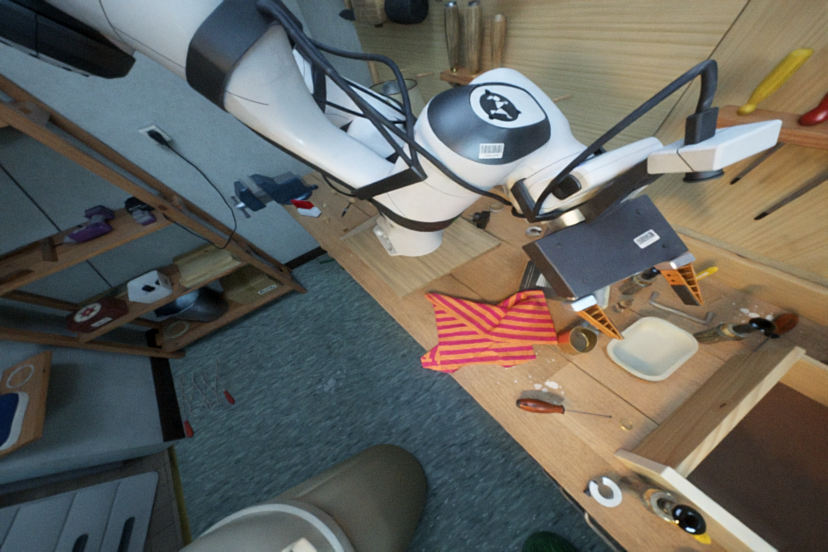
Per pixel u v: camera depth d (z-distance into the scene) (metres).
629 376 0.462
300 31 0.156
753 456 0.370
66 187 0.969
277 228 1.584
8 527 0.792
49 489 1.231
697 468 0.370
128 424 1.150
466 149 0.182
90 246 0.948
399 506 0.706
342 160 0.261
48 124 0.840
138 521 1.058
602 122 0.485
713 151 0.126
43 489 1.234
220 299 1.585
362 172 0.271
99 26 0.166
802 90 0.307
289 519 0.464
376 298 0.645
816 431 0.376
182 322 1.585
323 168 0.267
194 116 1.011
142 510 1.084
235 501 1.097
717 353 0.464
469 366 0.512
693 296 0.261
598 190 0.240
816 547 0.314
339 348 1.457
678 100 0.392
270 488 1.107
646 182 0.183
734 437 0.385
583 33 0.412
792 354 0.365
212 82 0.183
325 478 0.669
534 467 1.024
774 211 0.403
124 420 1.150
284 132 0.233
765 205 0.405
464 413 1.173
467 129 0.177
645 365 0.467
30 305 1.190
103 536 0.961
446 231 0.730
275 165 1.306
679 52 0.355
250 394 1.370
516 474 1.019
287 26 0.152
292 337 1.545
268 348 1.523
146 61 0.851
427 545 0.935
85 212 1.014
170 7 0.147
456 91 0.180
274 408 1.308
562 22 0.421
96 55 0.232
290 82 0.216
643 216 0.251
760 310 0.497
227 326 1.665
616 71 0.417
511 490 0.992
